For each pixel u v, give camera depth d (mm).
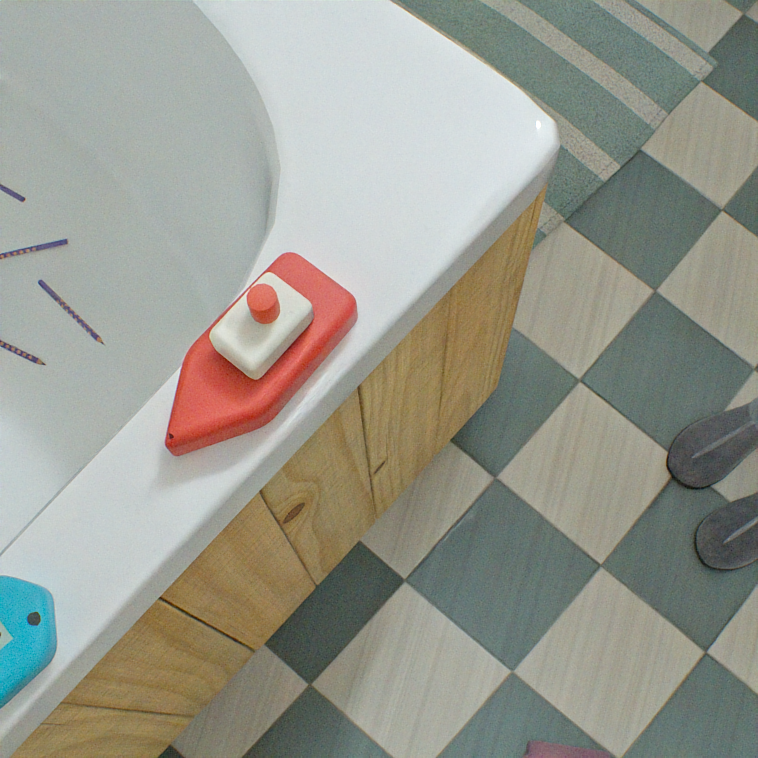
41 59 1052
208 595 687
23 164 1128
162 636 662
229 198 880
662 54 1307
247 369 527
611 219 1231
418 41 651
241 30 658
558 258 1214
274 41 653
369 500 926
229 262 967
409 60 645
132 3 772
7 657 501
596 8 1334
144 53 834
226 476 555
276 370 545
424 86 638
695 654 1054
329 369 575
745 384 1157
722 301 1193
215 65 704
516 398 1156
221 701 1048
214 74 718
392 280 592
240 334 529
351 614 1078
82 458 1005
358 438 731
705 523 1078
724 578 1082
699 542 1073
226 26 661
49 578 537
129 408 1022
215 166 867
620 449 1134
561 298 1197
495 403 1155
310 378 573
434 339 716
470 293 710
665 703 1039
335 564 1012
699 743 1022
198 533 552
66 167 1121
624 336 1179
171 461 558
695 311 1189
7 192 1112
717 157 1260
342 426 673
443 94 636
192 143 886
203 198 949
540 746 989
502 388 1160
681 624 1066
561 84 1290
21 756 581
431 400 848
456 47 649
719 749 1019
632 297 1196
